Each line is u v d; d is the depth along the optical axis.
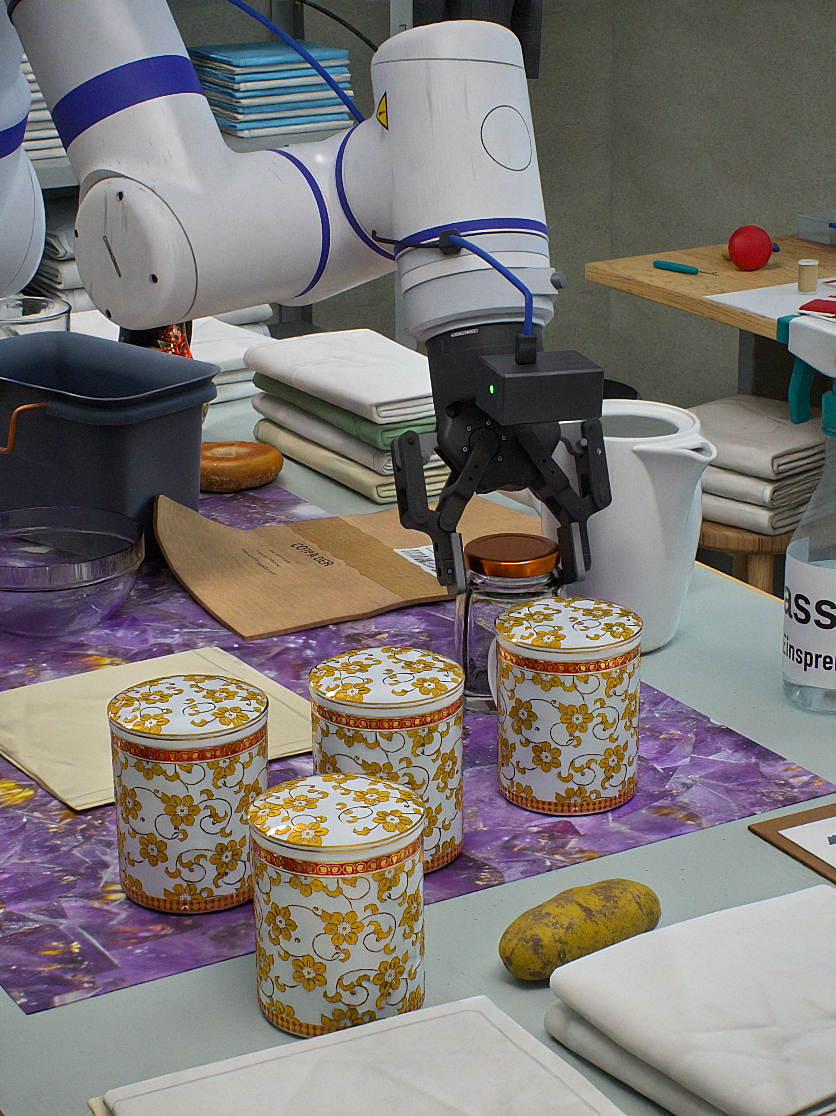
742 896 1.358
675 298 3.463
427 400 2.043
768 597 1.815
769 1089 1.093
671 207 4.453
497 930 1.325
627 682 1.444
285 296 1.663
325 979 1.202
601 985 1.185
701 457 1.620
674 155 4.418
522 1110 1.109
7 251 2.102
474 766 1.529
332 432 2.102
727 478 3.400
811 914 1.250
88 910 1.352
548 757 1.444
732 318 3.357
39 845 1.431
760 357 3.755
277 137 3.831
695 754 1.541
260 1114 1.110
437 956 1.298
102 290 1.606
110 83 1.588
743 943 1.222
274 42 3.977
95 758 1.536
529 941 1.256
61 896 1.368
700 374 4.463
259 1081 1.137
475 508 2.002
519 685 1.441
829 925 1.239
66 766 1.525
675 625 1.712
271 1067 1.149
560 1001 1.212
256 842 1.205
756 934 1.230
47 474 1.911
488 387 1.523
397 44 1.602
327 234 1.647
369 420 2.042
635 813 1.460
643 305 4.581
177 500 1.912
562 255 4.592
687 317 4.468
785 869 1.389
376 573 1.853
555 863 1.398
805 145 4.099
